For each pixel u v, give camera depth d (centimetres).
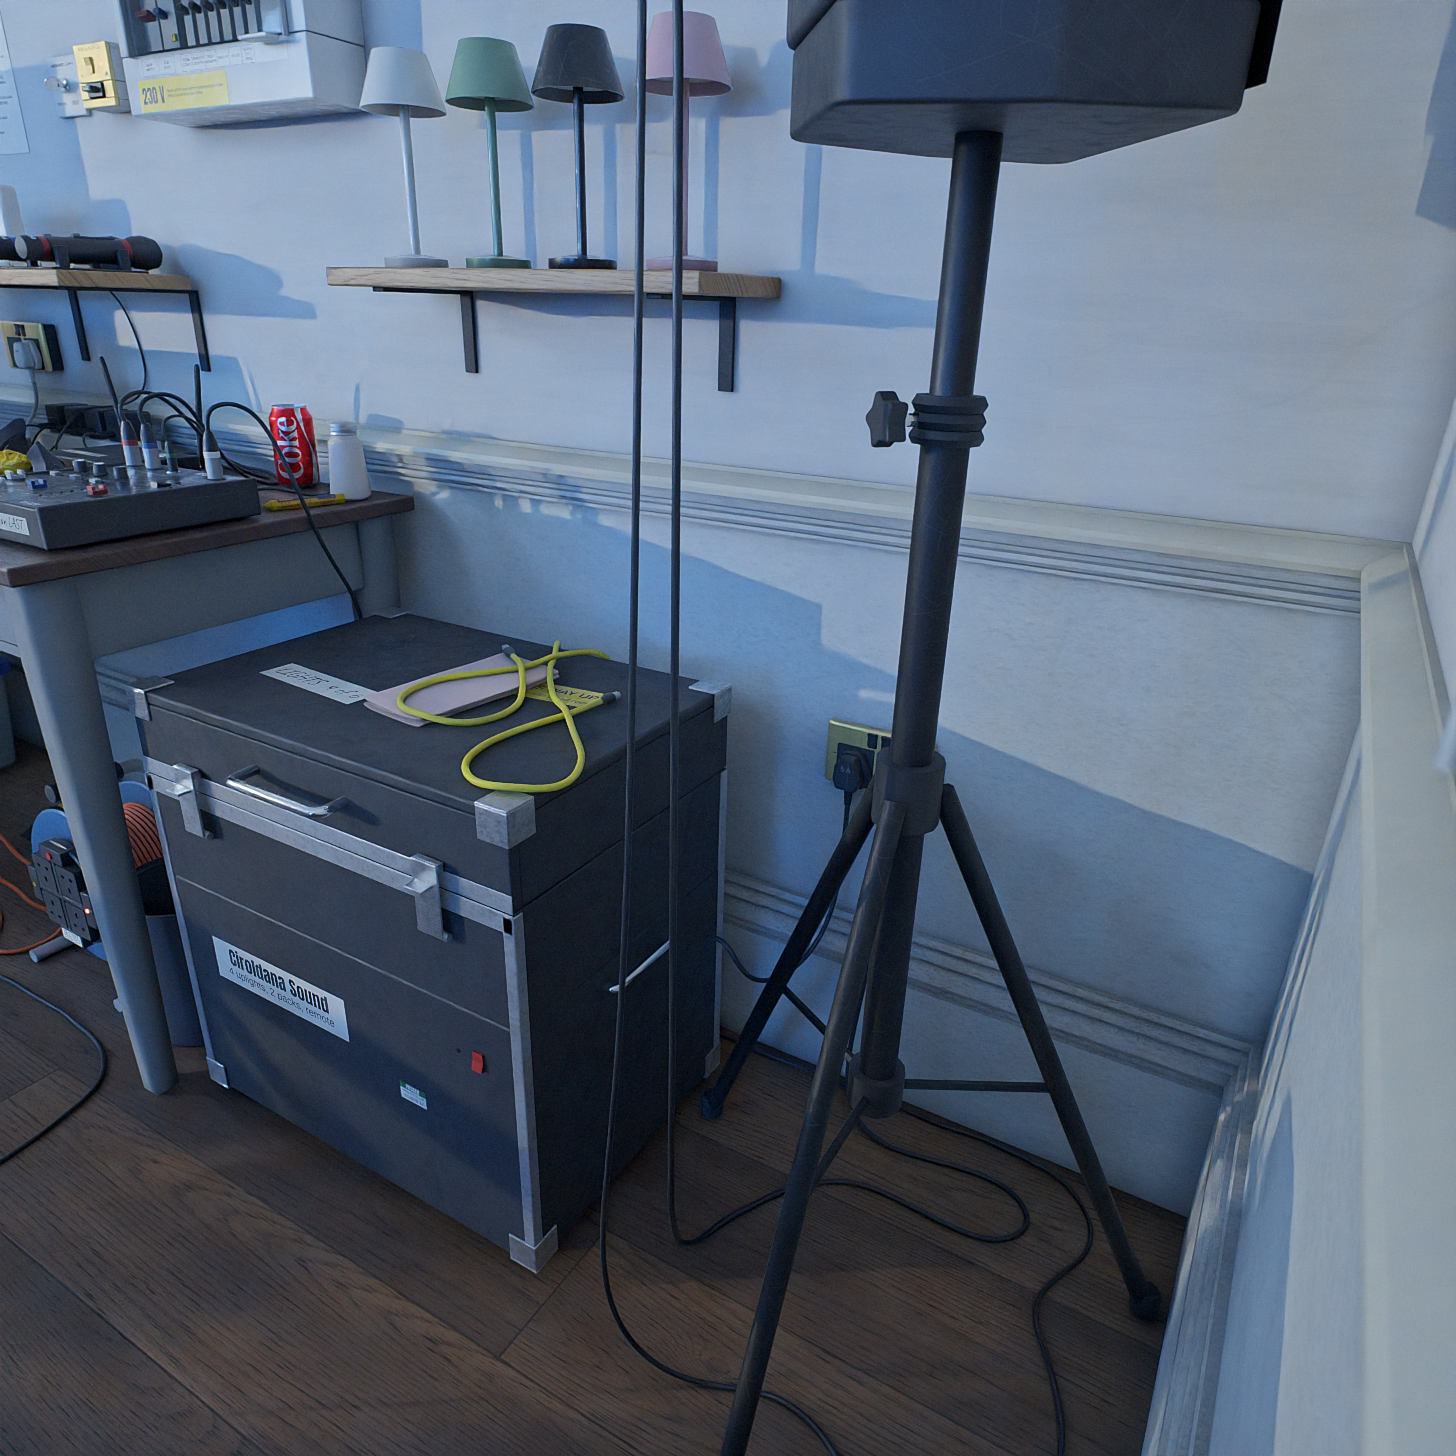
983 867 90.8
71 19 161.4
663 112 116.7
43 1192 124.6
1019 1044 130.2
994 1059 132.9
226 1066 136.5
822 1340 109.5
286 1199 124.7
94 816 122.8
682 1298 113.7
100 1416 100.1
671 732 81.8
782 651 132.3
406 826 98.7
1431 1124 27.1
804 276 114.5
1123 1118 125.9
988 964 130.5
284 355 161.7
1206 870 113.3
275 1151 131.6
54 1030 151.9
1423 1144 26.6
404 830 99.0
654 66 101.4
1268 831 108.5
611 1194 126.7
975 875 90.3
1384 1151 26.9
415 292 130.4
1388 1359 21.5
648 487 131.7
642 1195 126.7
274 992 122.9
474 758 101.1
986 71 57.9
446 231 137.7
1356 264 89.1
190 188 160.2
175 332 173.5
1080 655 112.6
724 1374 105.7
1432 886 38.1
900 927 91.7
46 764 236.5
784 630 131.1
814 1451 98.8
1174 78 57.6
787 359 118.8
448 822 95.1
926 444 74.8
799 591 128.1
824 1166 90.6
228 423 169.4
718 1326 110.7
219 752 111.6
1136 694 110.9
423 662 127.4
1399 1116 27.9
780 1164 131.9
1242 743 107.0
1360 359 91.1
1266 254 92.1
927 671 82.0
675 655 79.0
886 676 125.7
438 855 97.6
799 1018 148.1
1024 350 105.2
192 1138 133.2
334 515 140.0
